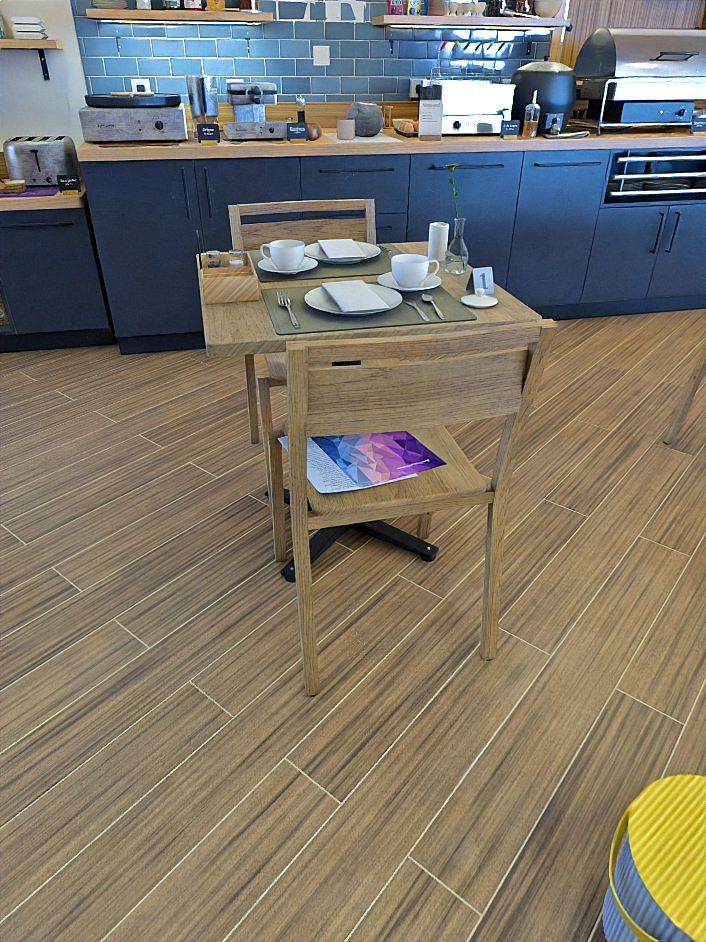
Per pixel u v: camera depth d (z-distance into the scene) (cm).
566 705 142.6
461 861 114.7
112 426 249.7
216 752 132.5
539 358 112.1
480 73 309.5
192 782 127.0
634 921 94.2
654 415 259.7
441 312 136.1
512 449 127.5
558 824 120.3
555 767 130.0
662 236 336.1
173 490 212.8
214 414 258.5
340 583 175.4
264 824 120.1
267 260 163.7
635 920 93.9
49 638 158.3
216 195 277.5
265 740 134.9
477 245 316.0
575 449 236.6
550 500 209.1
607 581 176.6
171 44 304.3
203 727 137.4
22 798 124.0
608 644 157.5
